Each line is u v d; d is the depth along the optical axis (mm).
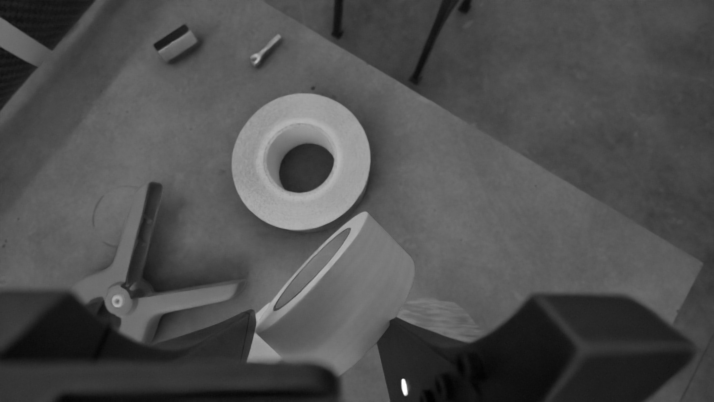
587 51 1316
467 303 307
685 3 1326
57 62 385
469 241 318
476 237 318
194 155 352
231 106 360
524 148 1260
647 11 1331
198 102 364
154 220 324
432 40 1125
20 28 285
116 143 361
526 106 1290
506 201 322
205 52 375
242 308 320
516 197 322
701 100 1250
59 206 352
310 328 120
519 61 1327
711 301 1122
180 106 364
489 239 317
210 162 350
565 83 1297
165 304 294
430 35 1114
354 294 121
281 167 344
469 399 63
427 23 1384
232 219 337
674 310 295
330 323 119
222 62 371
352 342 120
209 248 333
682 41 1298
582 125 1262
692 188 1194
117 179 353
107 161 358
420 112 345
